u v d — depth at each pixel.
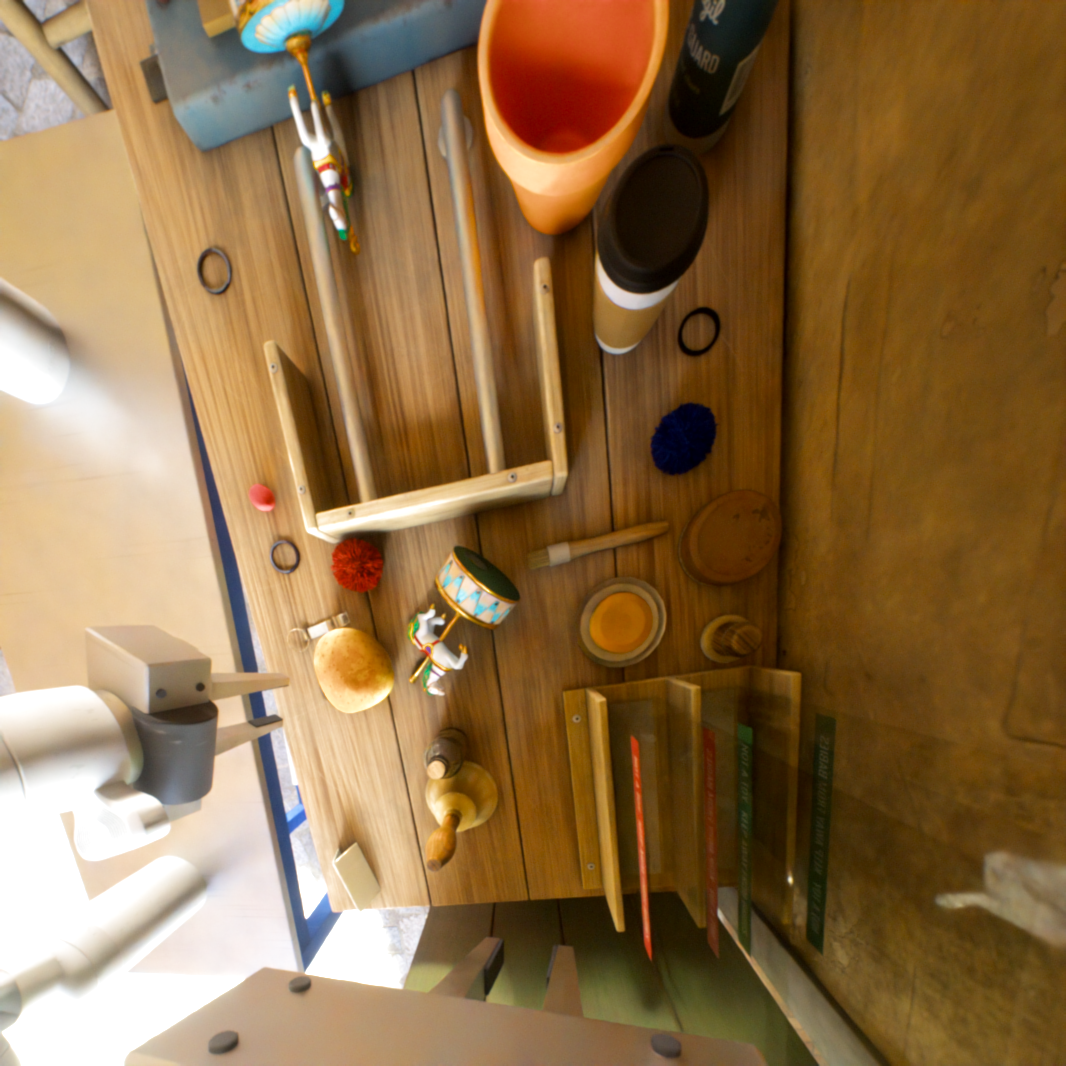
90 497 0.504
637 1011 0.482
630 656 0.441
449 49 0.336
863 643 0.330
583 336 0.379
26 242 0.442
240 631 0.552
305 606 0.474
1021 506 0.221
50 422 0.487
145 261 0.433
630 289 0.292
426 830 0.529
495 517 0.426
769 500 0.365
